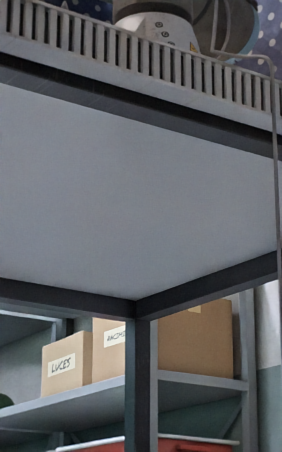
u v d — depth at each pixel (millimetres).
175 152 1274
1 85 1106
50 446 4301
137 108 1077
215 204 1445
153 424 3129
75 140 1241
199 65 1075
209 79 1078
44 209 1467
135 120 1105
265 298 3433
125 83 1041
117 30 1026
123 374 3359
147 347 1914
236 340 3517
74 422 4002
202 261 1696
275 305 3386
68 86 1031
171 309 1849
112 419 3927
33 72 1010
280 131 1149
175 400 3528
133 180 1362
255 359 3399
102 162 1305
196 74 1070
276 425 3286
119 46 1025
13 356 4802
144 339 1915
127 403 1888
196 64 1073
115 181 1365
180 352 3302
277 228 1040
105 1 2114
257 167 1318
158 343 3264
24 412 3781
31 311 4277
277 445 3266
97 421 3975
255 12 1361
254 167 1318
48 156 1287
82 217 1498
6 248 1636
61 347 3731
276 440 3274
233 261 1695
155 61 1044
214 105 1088
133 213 1481
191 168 1322
